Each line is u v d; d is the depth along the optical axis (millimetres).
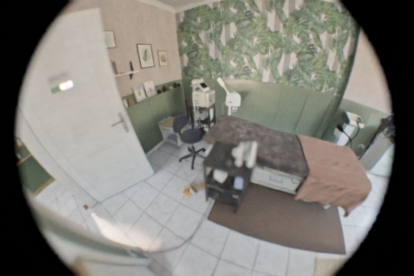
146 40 1453
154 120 1965
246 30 1469
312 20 936
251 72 1834
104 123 934
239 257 749
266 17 1224
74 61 556
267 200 1188
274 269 603
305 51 1241
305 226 842
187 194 1284
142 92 1645
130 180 1385
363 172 609
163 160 1876
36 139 516
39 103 464
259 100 2044
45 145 583
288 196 1180
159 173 1644
